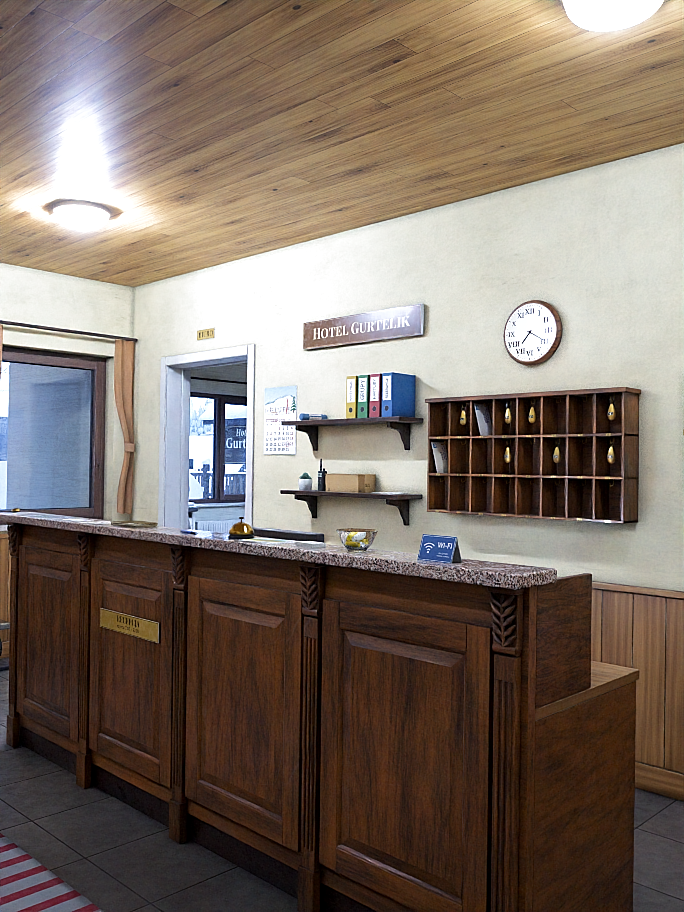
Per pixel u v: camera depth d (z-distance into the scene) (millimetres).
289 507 5047
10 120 3261
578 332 3712
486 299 4064
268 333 5218
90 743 3359
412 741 2183
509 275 3974
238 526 2683
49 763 3653
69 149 3560
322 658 2425
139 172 3835
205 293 5696
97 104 3108
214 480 9457
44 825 3025
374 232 4598
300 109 3132
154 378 6121
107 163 3723
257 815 2617
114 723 3235
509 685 1965
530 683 1972
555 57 2703
